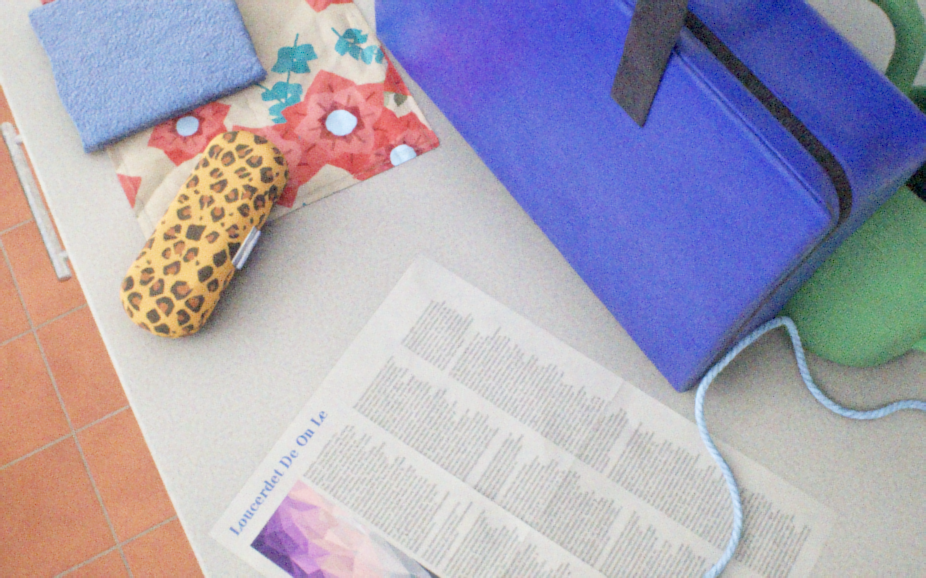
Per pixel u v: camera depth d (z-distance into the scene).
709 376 0.602
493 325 0.647
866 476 0.616
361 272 0.659
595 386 0.633
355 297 0.651
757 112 0.405
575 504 0.601
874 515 0.606
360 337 0.640
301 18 0.742
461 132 0.692
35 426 1.504
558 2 0.467
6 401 1.518
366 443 0.611
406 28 0.663
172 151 0.689
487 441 0.615
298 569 0.578
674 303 0.551
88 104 0.682
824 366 0.646
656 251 0.532
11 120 1.728
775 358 0.647
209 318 0.641
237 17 0.718
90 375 1.542
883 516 0.606
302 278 0.655
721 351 0.579
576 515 0.599
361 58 0.728
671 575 0.586
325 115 0.707
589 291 0.661
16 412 1.511
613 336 0.648
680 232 0.496
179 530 1.451
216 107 0.706
